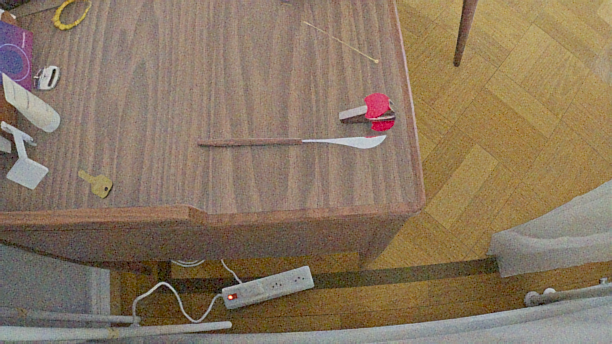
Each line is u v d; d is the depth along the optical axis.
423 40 1.358
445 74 1.321
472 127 1.268
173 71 0.513
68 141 0.495
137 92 0.508
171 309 1.161
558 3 1.389
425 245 1.179
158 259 0.782
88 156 0.488
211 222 0.459
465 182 1.223
